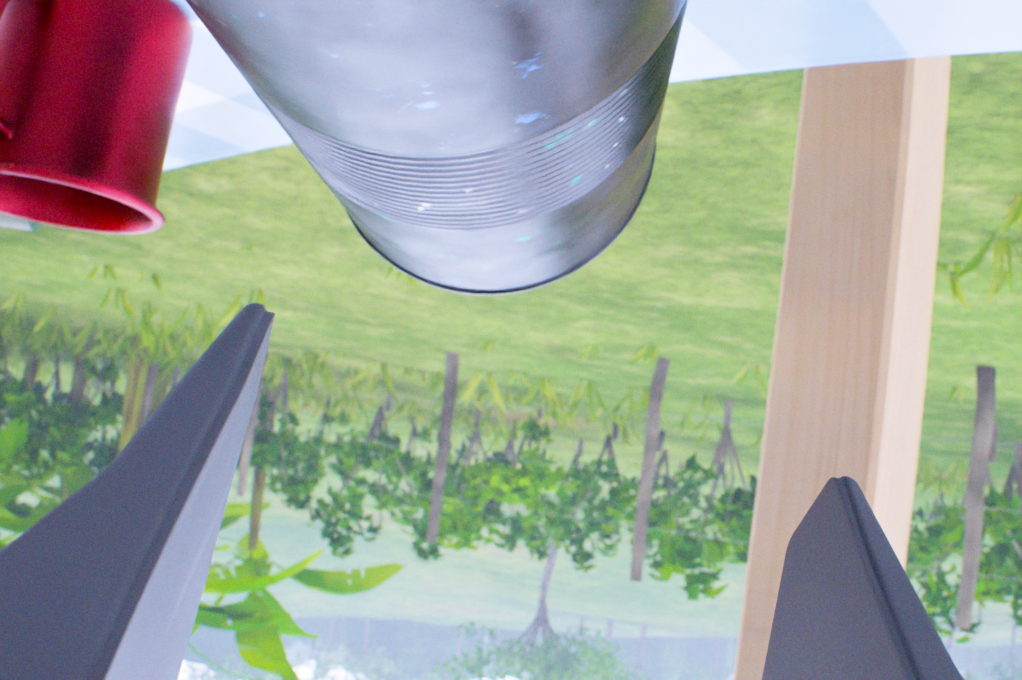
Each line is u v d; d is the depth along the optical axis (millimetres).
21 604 58
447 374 7695
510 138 181
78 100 302
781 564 721
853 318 722
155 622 72
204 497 81
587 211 257
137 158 325
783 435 735
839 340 724
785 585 119
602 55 165
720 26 328
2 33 298
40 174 292
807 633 110
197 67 399
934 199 778
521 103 167
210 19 140
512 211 228
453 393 7697
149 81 324
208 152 522
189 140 502
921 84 745
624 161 242
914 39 318
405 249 265
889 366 709
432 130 169
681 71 369
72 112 301
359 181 208
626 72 183
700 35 337
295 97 161
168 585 74
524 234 249
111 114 311
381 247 290
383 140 174
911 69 730
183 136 496
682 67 365
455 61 144
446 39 136
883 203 723
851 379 716
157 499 70
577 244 285
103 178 311
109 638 60
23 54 295
